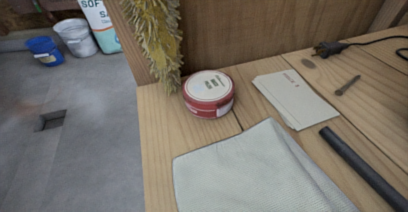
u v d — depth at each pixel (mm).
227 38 445
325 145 283
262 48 491
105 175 1103
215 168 260
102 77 1694
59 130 1334
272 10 431
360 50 427
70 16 2016
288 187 240
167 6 263
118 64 1811
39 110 1467
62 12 1981
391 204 225
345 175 254
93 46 1918
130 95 1526
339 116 315
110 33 1805
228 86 319
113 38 1835
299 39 505
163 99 362
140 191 1033
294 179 246
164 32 278
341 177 253
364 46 436
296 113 319
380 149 277
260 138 285
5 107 1504
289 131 301
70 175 1118
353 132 295
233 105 343
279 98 343
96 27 1754
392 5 488
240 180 249
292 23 467
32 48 1694
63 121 1481
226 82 326
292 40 500
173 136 306
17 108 1492
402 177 251
